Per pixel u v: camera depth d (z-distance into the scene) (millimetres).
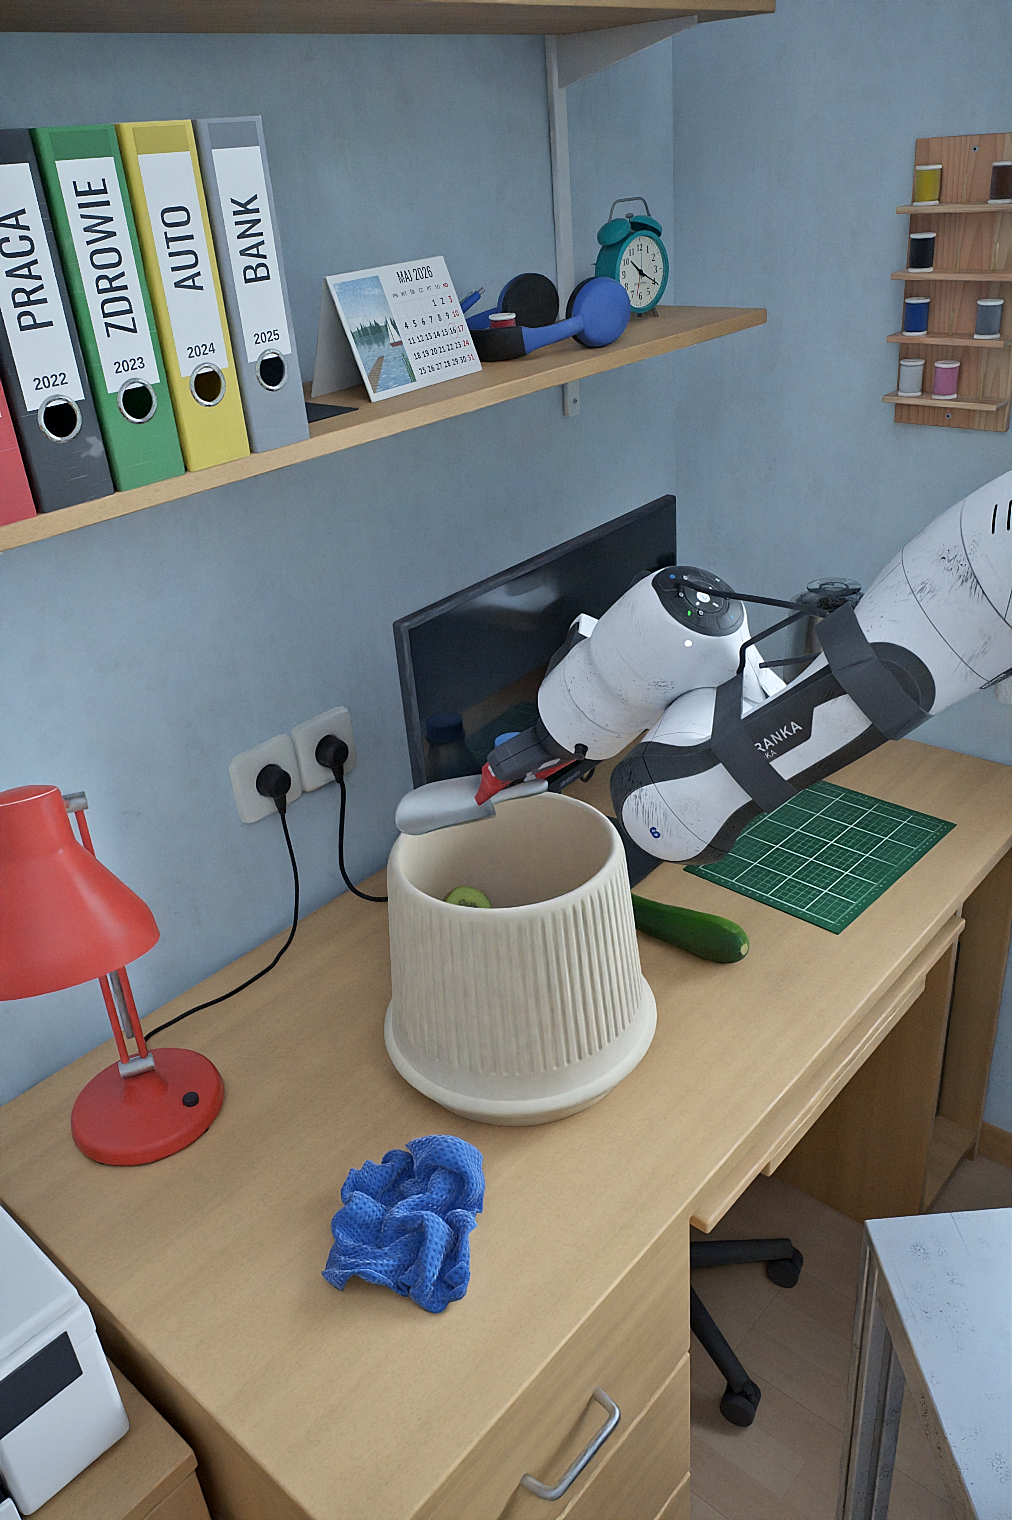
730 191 1609
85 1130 1120
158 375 882
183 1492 926
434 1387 887
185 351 894
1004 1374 919
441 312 1202
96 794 1214
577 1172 1060
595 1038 1081
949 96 1383
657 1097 1135
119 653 1191
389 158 1282
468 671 1247
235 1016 1289
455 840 1202
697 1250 1720
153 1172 1097
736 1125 1096
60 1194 1082
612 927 1064
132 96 1053
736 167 1590
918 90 1402
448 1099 1092
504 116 1391
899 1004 1369
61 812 752
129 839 1260
